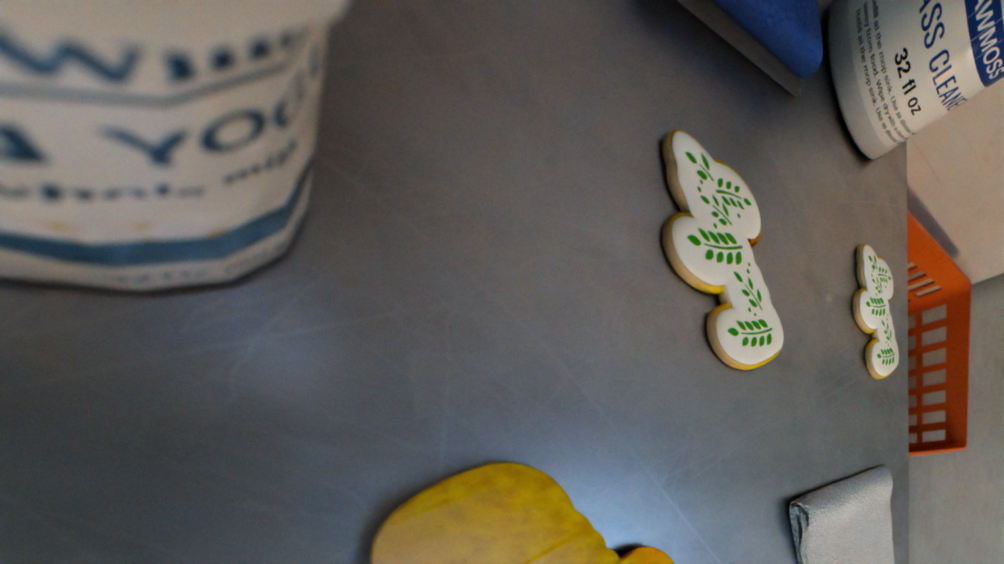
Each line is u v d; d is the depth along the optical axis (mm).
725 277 203
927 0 217
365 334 113
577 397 160
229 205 70
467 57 124
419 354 122
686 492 207
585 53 149
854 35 241
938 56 233
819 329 283
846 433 328
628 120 164
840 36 246
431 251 122
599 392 167
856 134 281
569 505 155
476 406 135
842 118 278
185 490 94
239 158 62
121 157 52
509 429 143
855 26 239
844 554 338
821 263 277
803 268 262
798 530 284
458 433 132
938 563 1071
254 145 62
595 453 168
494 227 133
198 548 96
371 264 113
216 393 95
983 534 970
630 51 162
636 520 187
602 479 172
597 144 156
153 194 60
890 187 341
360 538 117
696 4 176
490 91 129
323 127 104
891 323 354
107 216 62
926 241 551
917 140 453
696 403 206
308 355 106
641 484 187
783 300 250
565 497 153
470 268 130
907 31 229
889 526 399
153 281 84
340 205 107
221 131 56
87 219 61
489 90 129
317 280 105
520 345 143
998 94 402
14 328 77
